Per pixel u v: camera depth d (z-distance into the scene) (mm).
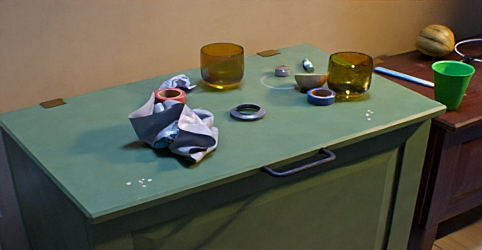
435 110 1340
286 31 1657
